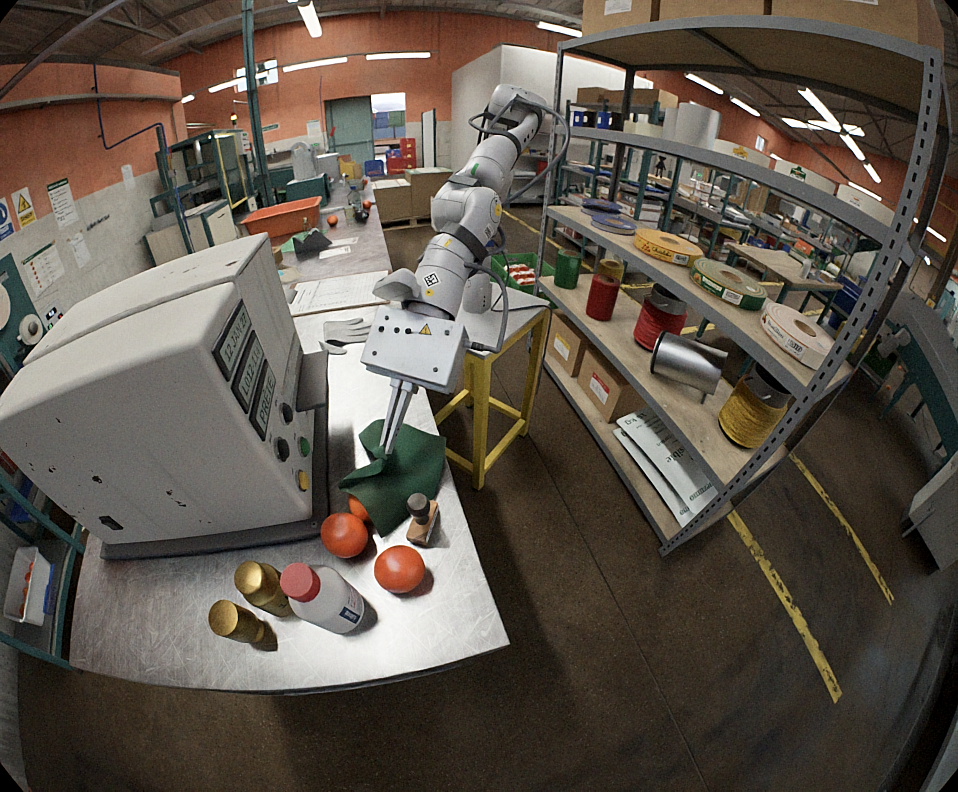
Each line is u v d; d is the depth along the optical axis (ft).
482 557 4.015
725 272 3.045
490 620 1.071
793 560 3.569
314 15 5.848
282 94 16.494
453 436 5.477
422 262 1.373
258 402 0.959
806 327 2.315
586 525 4.350
